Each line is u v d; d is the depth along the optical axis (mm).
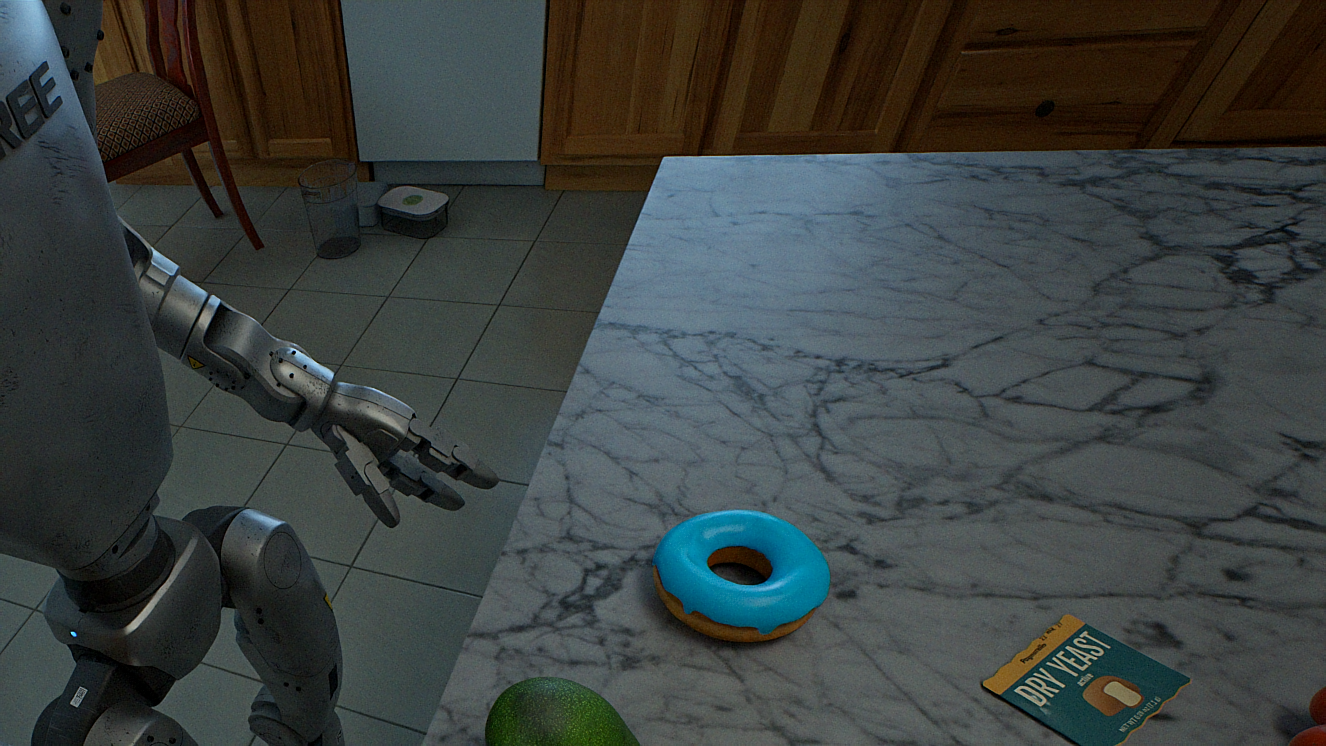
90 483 458
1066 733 387
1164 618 413
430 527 1612
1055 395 514
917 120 1774
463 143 2241
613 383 609
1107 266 574
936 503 484
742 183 736
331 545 1638
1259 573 417
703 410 572
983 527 467
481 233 2245
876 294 607
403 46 2109
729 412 565
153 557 567
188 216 2697
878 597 454
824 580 432
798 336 597
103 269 413
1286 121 1531
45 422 410
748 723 426
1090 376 518
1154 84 1556
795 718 422
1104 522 453
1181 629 408
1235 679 388
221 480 1834
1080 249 591
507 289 2058
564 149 2122
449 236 2271
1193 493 452
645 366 613
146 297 580
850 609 453
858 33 1690
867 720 413
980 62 1639
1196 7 1456
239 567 679
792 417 550
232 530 682
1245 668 390
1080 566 440
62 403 415
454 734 458
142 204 2832
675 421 571
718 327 622
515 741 369
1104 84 1586
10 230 349
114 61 2499
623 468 554
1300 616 399
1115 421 493
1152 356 517
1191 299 539
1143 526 446
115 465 472
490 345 1929
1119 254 579
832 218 676
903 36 1663
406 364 1954
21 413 395
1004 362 540
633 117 1998
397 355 1983
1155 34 1516
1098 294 560
